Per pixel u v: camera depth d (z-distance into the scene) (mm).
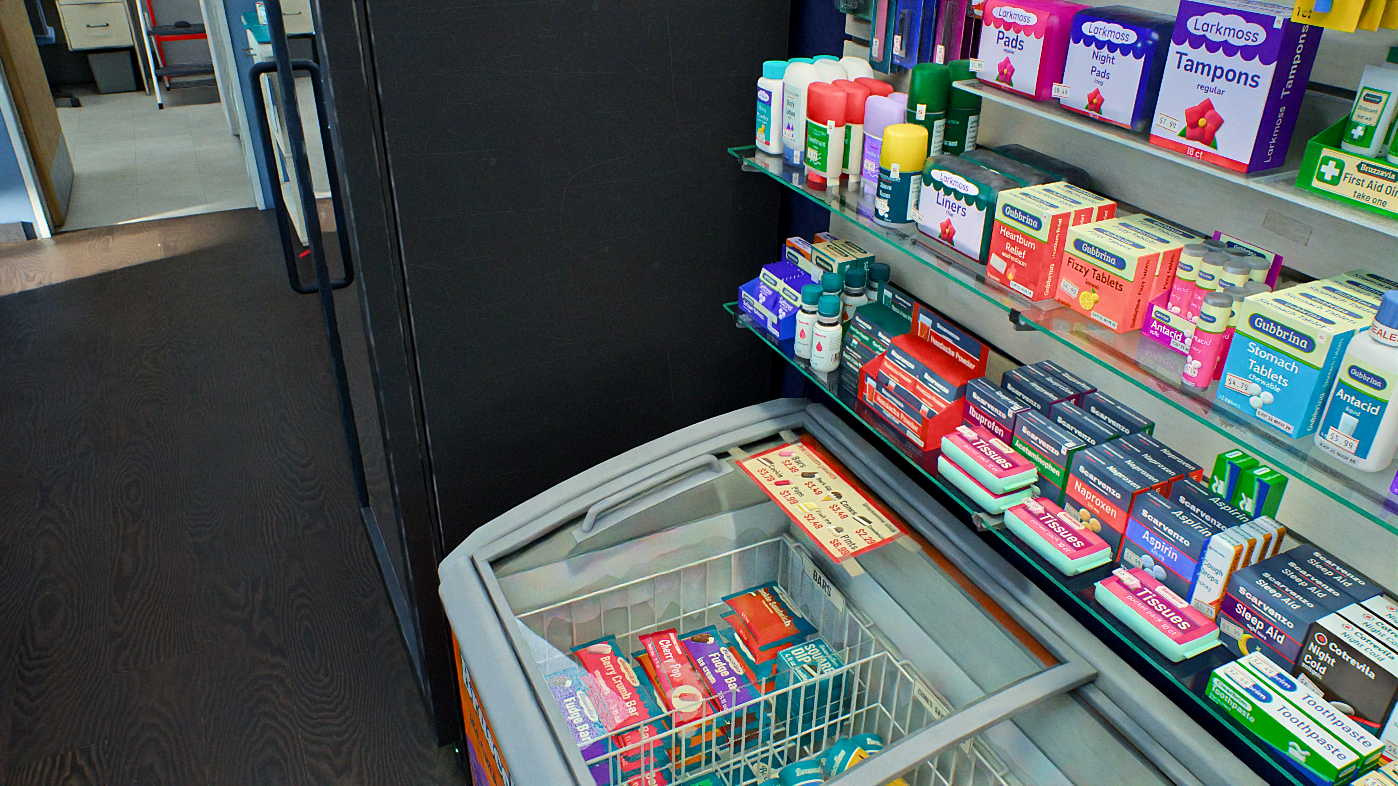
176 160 5665
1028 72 969
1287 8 761
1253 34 754
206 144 5938
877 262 1449
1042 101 978
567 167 1432
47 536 2751
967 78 1107
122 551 2700
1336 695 792
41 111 4822
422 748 2147
